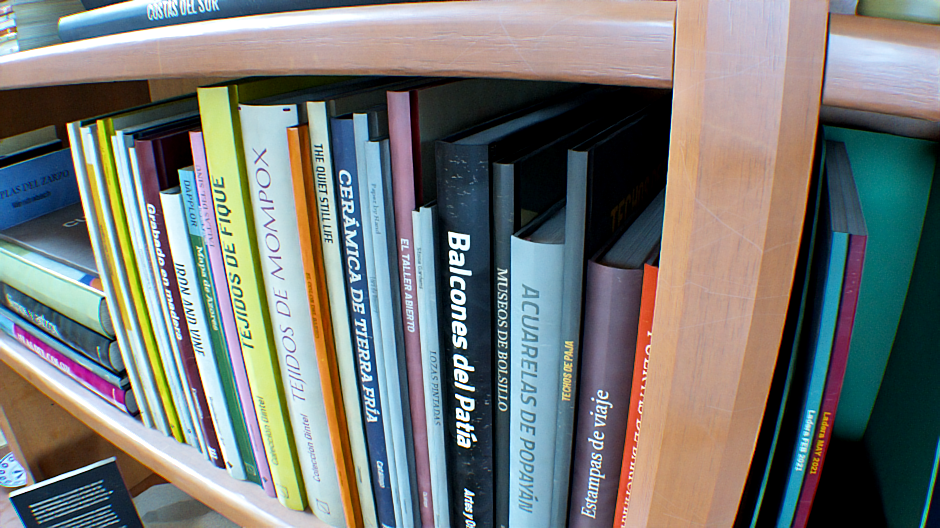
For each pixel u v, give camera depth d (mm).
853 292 222
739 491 223
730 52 165
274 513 432
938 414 260
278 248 340
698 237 190
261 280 368
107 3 349
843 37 156
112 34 352
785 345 392
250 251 355
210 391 433
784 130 167
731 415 205
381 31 231
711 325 198
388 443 354
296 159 304
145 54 307
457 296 287
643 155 313
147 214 401
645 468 236
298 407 386
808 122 167
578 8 194
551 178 297
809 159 172
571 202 242
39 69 375
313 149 306
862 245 214
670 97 383
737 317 192
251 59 269
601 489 290
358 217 309
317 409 379
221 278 375
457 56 219
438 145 266
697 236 190
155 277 428
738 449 213
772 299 189
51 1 451
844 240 217
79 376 566
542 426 291
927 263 342
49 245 598
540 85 393
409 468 354
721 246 187
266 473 438
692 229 190
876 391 423
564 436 286
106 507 763
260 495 449
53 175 707
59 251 579
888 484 322
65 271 547
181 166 396
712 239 188
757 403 205
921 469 265
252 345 381
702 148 180
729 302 192
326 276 336
